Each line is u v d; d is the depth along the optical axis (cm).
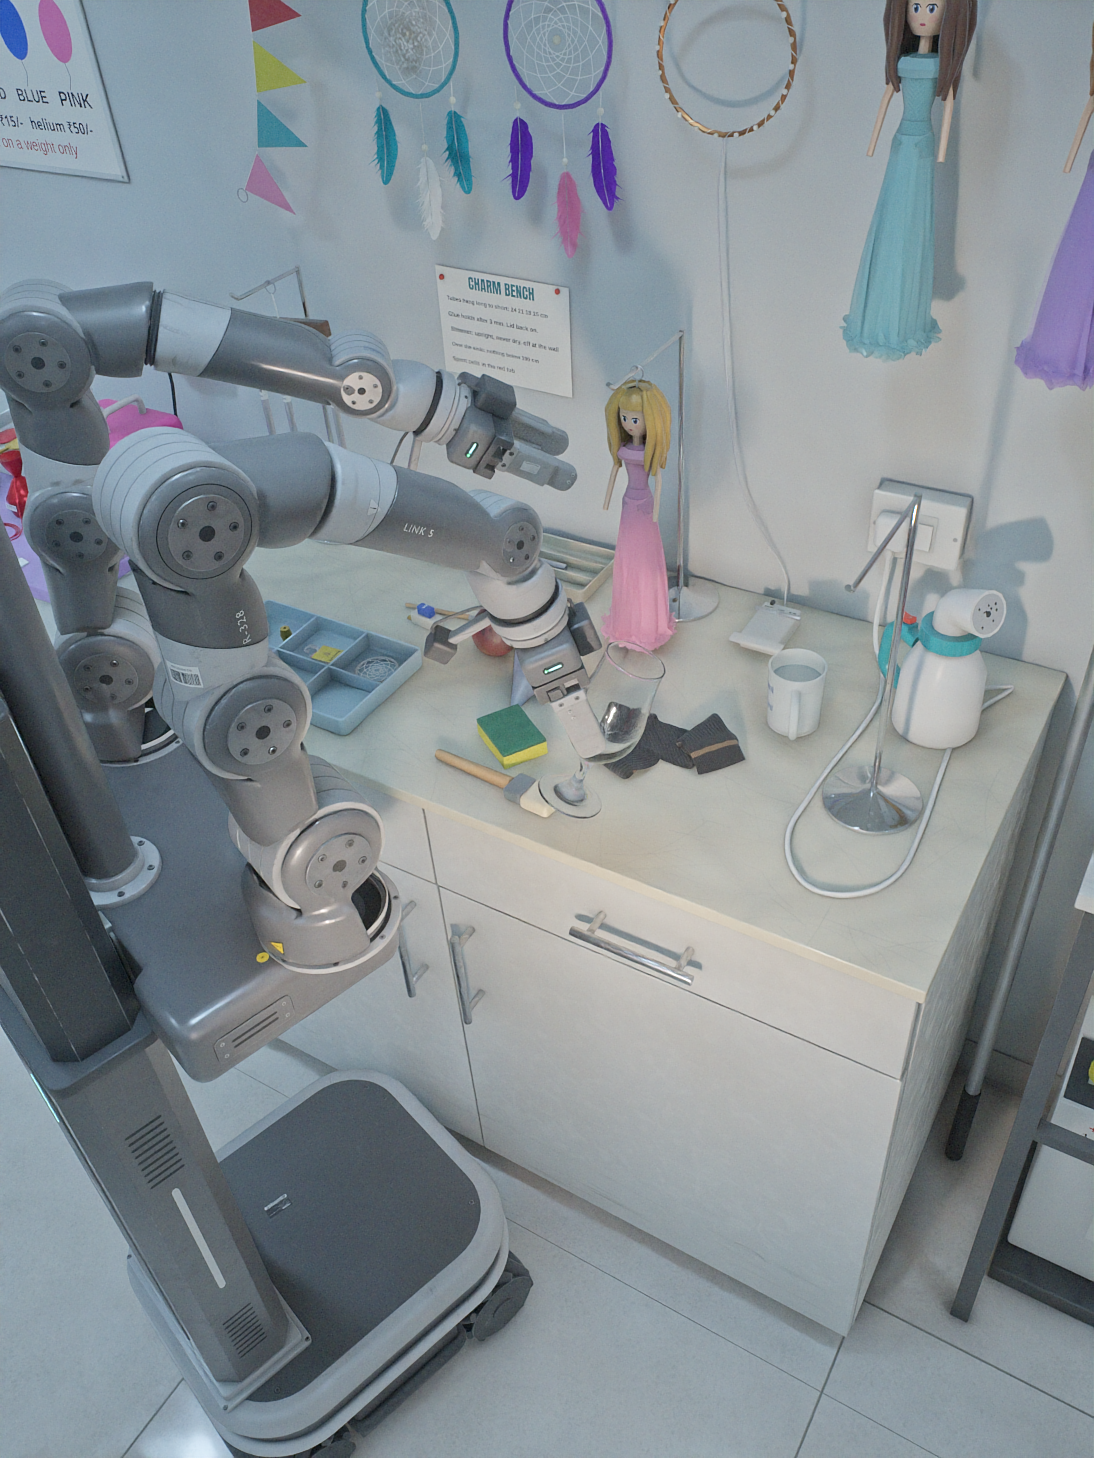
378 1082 180.5
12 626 92.8
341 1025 191.9
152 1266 128.0
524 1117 176.9
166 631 81.7
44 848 94.1
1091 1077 154.7
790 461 152.5
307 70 156.1
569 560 174.1
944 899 122.4
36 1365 176.0
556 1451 162.8
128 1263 162.2
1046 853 153.7
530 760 143.0
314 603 172.3
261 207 173.6
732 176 135.1
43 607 184.2
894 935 119.2
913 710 138.1
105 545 111.5
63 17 171.4
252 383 107.6
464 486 184.8
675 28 129.0
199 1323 136.5
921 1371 167.6
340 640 164.3
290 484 80.1
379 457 190.8
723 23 126.2
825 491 152.4
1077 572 141.1
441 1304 155.9
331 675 156.8
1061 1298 170.6
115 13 167.0
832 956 117.8
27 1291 184.7
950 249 127.5
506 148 147.7
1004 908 177.4
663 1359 171.0
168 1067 114.9
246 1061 214.6
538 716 149.3
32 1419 170.3
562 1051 159.5
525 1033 161.9
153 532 74.9
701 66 129.9
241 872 112.7
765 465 154.7
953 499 142.2
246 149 168.9
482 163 150.7
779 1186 150.7
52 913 97.4
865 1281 162.5
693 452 159.3
